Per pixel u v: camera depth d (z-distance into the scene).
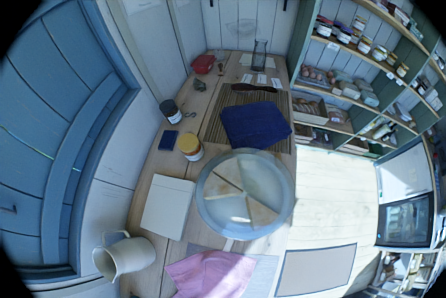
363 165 1.367
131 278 0.313
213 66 0.764
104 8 0.124
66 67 0.150
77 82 0.201
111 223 0.340
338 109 1.035
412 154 0.708
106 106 0.328
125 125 0.384
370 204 1.151
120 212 0.389
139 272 0.330
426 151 0.495
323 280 0.855
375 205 1.134
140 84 0.400
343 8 0.326
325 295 0.753
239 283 0.324
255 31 0.692
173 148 0.534
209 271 0.346
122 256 0.239
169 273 0.339
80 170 0.267
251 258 0.363
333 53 0.664
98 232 0.278
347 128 1.022
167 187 0.449
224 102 0.621
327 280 0.845
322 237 1.081
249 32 0.706
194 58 0.737
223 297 0.299
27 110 0.084
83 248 0.204
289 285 0.887
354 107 0.994
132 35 0.271
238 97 0.632
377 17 0.234
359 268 0.824
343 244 1.010
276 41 0.730
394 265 0.589
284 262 1.009
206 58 0.689
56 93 0.152
